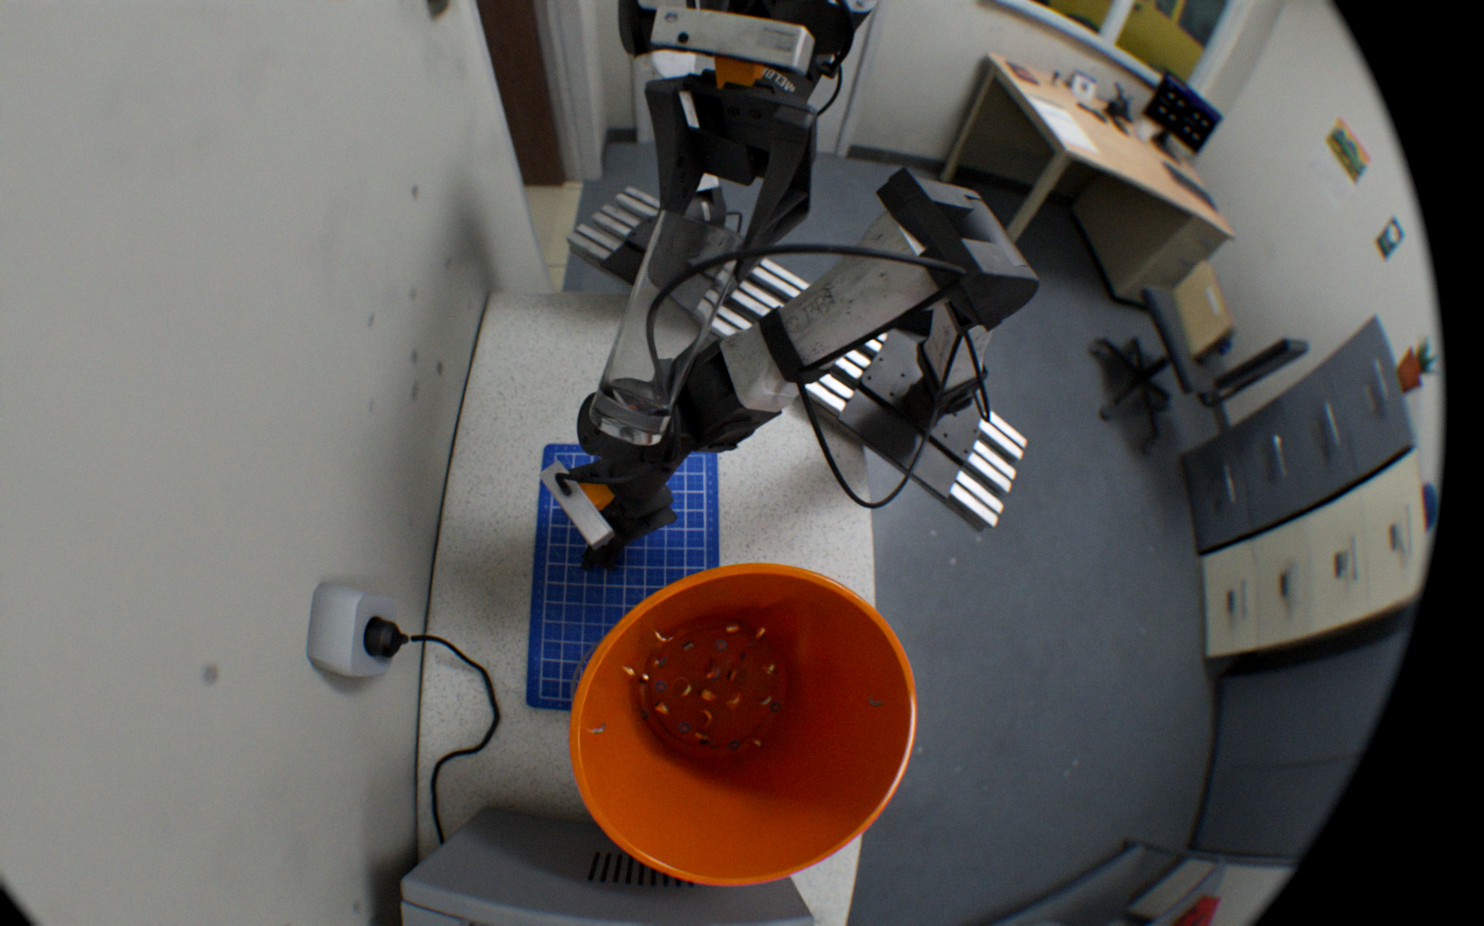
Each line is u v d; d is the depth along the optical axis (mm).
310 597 368
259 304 307
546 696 543
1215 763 614
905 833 929
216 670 235
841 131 1919
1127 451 1374
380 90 415
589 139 1782
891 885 848
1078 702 1014
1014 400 1494
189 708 197
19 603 84
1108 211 1606
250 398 304
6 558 82
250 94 241
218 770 201
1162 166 1112
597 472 515
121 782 110
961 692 1106
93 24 80
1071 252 1822
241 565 285
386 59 408
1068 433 1427
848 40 241
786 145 256
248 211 276
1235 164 962
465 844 352
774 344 362
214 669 233
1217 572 976
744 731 512
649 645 514
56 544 121
